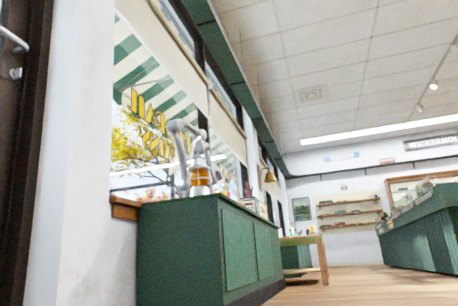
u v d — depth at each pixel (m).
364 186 8.744
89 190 1.334
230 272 1.536
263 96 6.162
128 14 2.106
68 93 1.335
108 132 1.518
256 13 4.112
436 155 8.487
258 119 5.274
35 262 1.164
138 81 4.594
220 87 4.857
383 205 8.500
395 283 2.878
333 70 5.499
